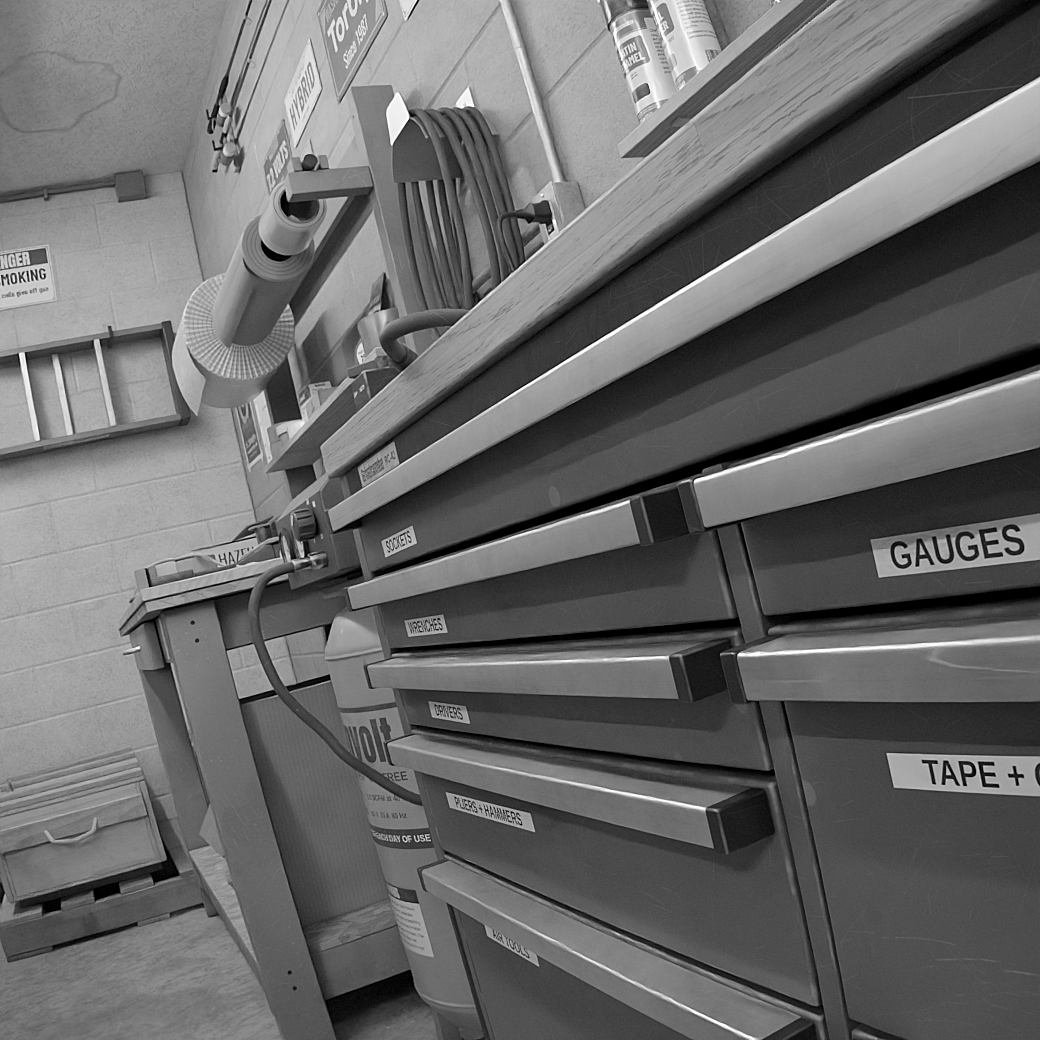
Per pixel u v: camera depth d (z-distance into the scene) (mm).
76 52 2980
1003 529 357
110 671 3746
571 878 790
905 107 353
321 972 1645
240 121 3077
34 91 3122
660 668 540
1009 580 360
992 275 337
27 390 3632
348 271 2418
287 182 1772
